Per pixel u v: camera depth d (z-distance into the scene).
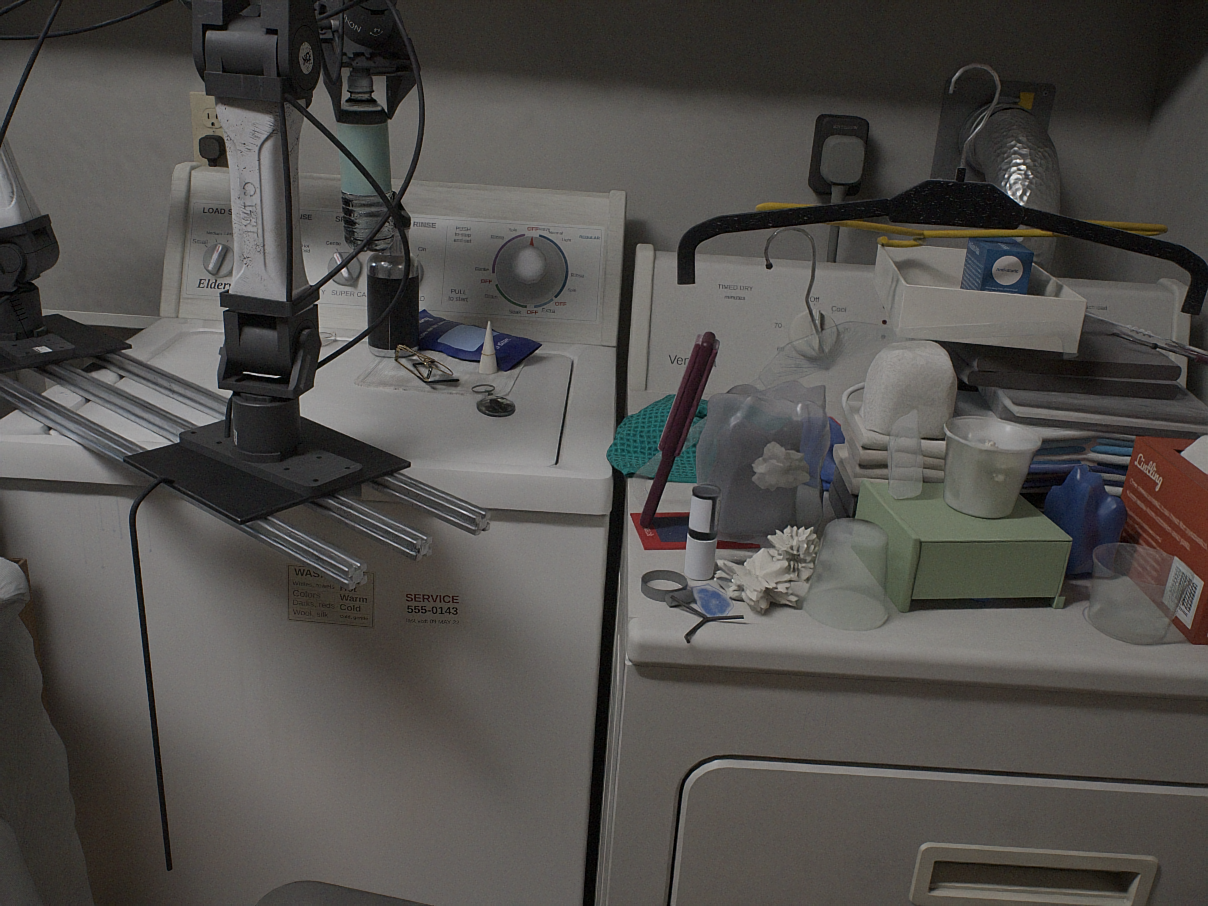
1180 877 0.933
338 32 1.209
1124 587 0.975
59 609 1.225
